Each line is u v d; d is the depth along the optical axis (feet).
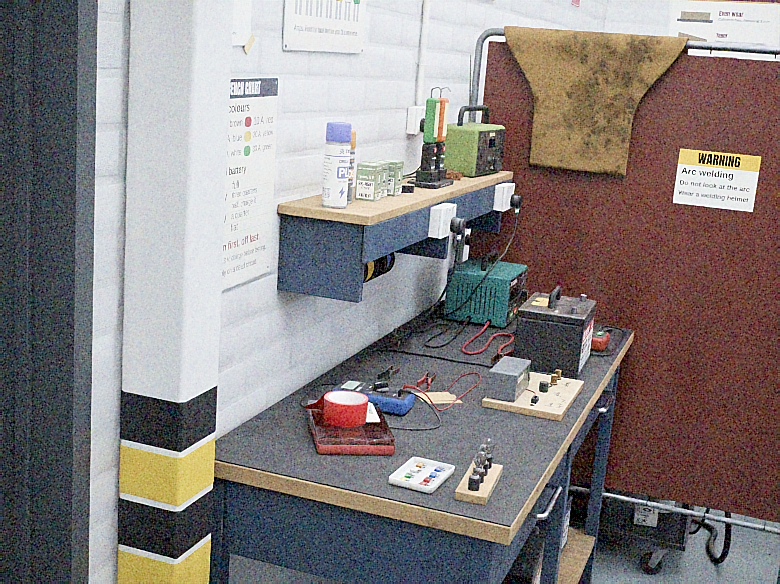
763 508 11.102
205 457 6.196
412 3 9.640
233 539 6.871
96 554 6.059
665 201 10.891
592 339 10.072
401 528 6.417
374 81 9.043
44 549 5.869
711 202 10.719
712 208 10.753
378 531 6.478
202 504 6.249
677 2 18.944
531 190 11.372
